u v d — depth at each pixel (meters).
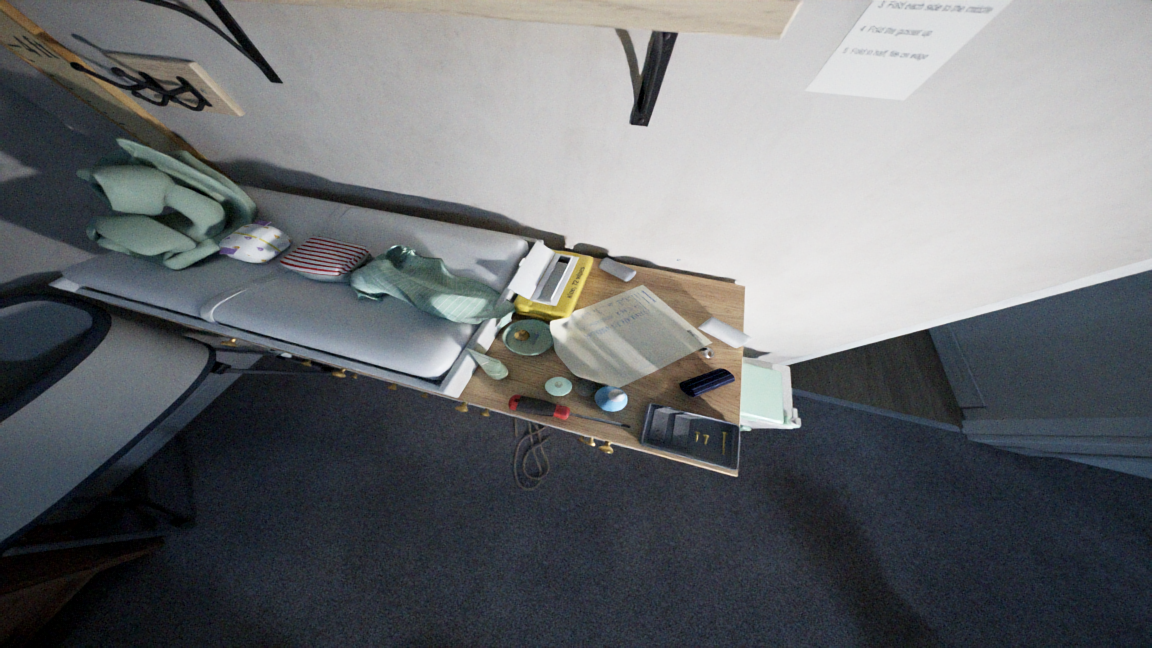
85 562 0.837
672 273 0.643
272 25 0.393
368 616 0.912
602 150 0.438
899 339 1.506
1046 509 1.085
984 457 1.186
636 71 0.336
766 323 0.777
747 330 0.839
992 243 0.416
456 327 0.466
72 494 0.699
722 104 0.344
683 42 0.303
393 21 0.352
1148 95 0.256
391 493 1.102
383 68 0.408
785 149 0.372
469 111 0.434
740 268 0.602
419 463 1.161
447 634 0.891
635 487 1.118
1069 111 0.278
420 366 0.413
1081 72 0.254
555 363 0.515
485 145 0.483
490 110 0.425
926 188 0.372
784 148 0.371
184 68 0.478
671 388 0.490
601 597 0.940
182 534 1.027
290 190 0.772
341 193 0.723
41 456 0.629
